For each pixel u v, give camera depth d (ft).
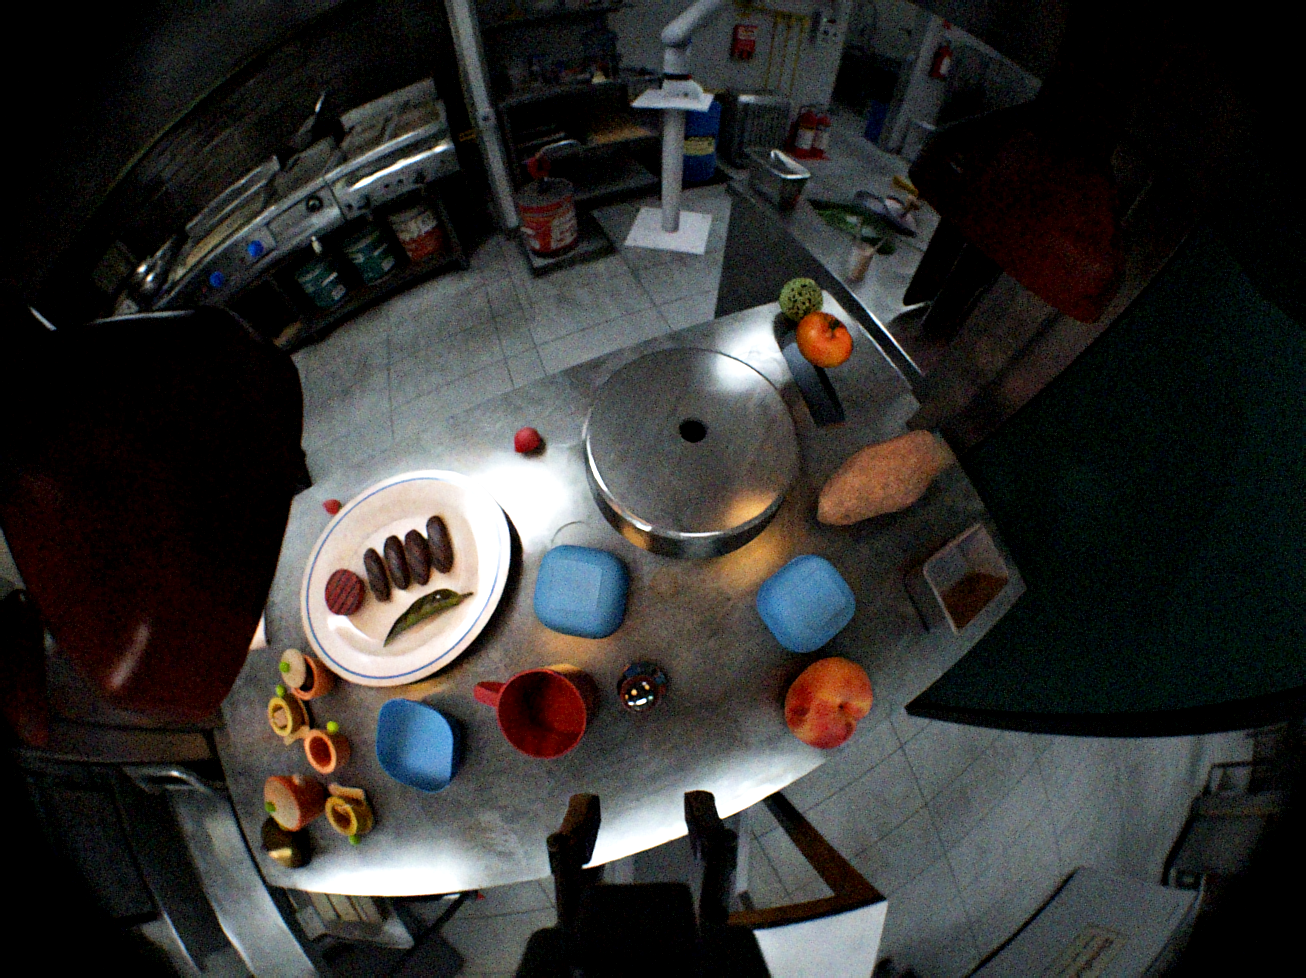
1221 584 0.456
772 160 2.539
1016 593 1.378
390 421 5.132
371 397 5.317
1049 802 2.752
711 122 6.438
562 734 1.191
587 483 1.586
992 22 0.192
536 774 1.138
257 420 0.219
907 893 2.579
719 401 1.481
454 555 1.437
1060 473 1.313
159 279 2.845
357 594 1.269
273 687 1.148
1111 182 0.227
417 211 5.164
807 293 1.783
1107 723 1.033
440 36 3.724
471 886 0.906
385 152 3.764
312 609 1.266
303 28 1.929
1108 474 1.043
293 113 3.349
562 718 1.218
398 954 1.614
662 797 1.118
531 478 1.592
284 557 1.406
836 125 10.786
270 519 0.222
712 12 2.971
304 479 4.514
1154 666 0.783
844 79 12.773
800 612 1.247
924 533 1.507
